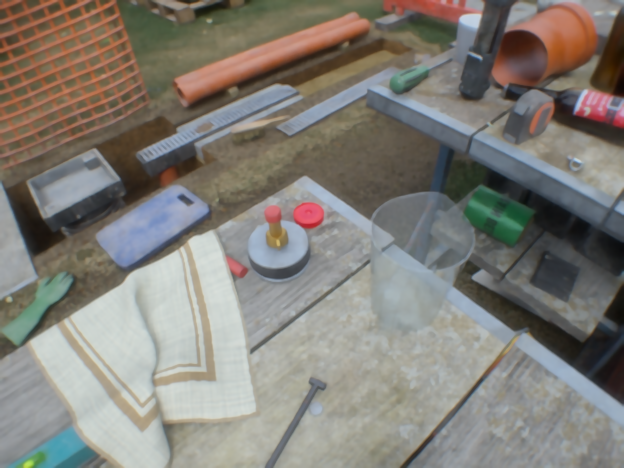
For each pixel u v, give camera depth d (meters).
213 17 3.360
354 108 2.150
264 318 0.535
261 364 0.491
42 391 0.475
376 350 0.495
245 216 0.671
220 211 1.645
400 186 1.704
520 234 0.901
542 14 0.660
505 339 0.492
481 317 0.516
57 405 0.462
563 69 0.680
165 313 0.538
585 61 0.672
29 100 2.509
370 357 0.489
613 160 0.543
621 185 0.505
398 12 2.970
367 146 1.913
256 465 0.411
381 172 1.763
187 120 2.178
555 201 0.537
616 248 0.939
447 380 0.463
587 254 0.932
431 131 0.649
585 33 0.634
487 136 0.591
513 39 0.712
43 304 1.340
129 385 0.426
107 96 2.438
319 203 0.683
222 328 0.525
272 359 0.494
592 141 0.576
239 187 1.746
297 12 3.319
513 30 0.669
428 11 2.770
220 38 3.015
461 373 0.467
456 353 0.485
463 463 0.399
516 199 1.064
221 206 1.674
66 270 1.469
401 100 0.674
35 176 1.931
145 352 0.480
